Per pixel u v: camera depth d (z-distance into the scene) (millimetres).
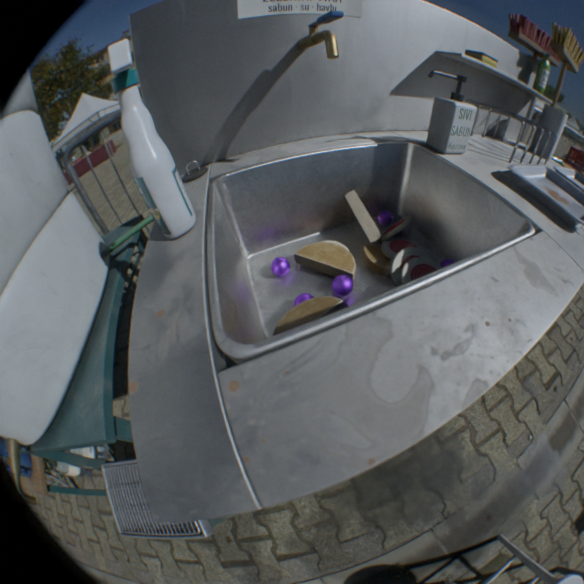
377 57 363
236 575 343
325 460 120
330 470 116
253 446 121
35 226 120
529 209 329
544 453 693
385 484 692
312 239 568
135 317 171
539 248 260
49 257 163
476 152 500
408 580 386
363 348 171
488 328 183
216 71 260
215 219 280
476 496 626
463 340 176
